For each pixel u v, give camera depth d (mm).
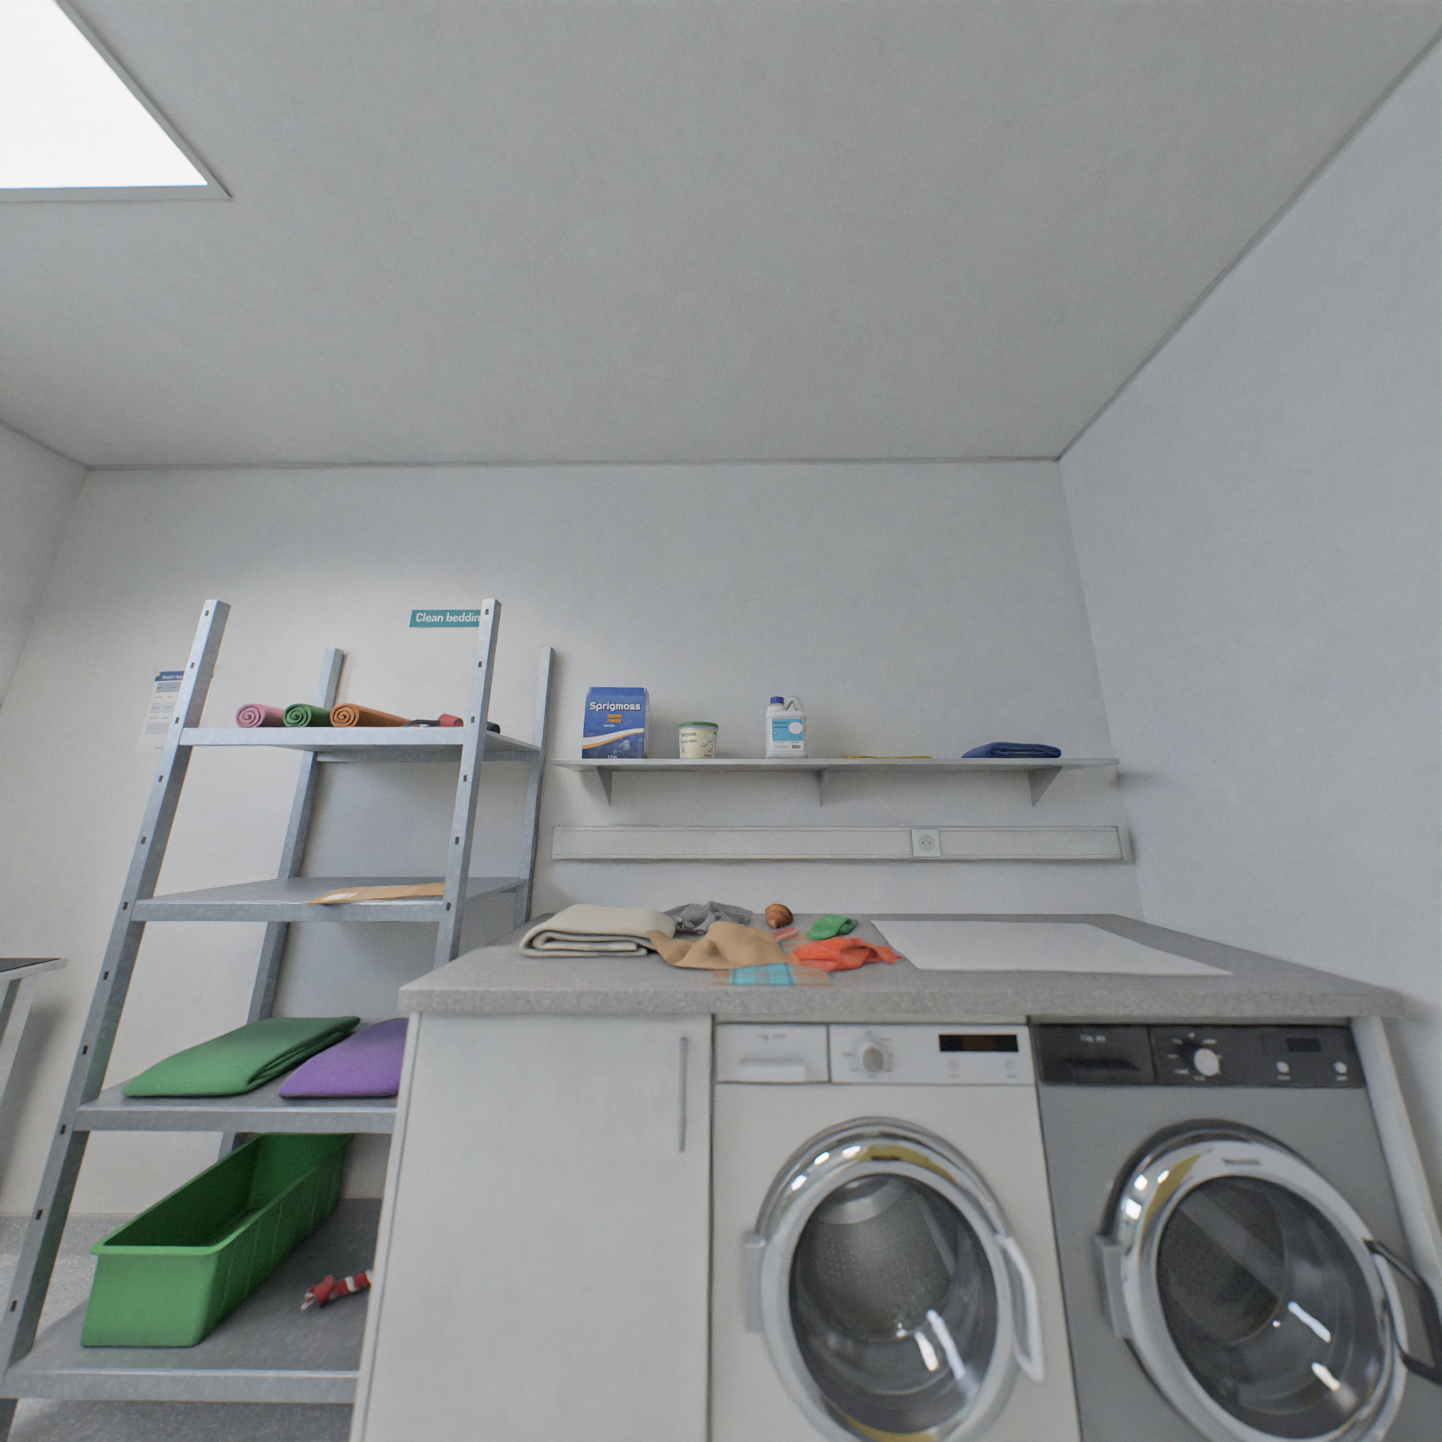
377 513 1747
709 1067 815
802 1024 855
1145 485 1389
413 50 814
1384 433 875
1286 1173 756
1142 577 1400
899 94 865
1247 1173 760
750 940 988
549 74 841
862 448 1708
